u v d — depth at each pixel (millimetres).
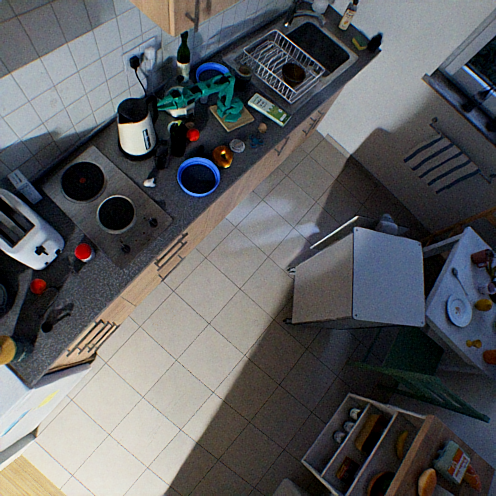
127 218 1104
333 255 1558
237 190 1661
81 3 758
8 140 870
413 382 1500
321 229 2326
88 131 1143
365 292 1288
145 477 1662
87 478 1594
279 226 2254
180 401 1821
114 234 1091
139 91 1211
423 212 2412
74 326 990
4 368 946
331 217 2372
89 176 1109
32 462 1555
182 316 1953
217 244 2119
